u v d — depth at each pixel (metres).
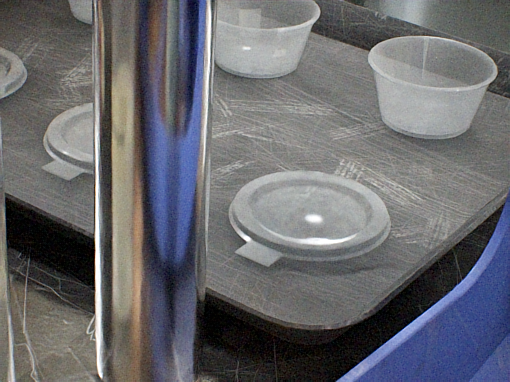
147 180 0.383
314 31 0.704
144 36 0.359
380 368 0.362
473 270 0.398
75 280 0.492
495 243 0.400
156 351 0.417
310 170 0.572
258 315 0.444
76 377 0.440
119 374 0.425
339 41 0.696
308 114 0.620
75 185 0.549
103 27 0.364
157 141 0.377
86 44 0.677
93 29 0.371
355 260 0.510
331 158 0.582
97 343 0.430
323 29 0.701
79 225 0.521
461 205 0.552
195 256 0.407
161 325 0.412
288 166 0.574
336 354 0.460
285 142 0.593
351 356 0.460
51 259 0.503
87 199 0.539
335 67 0.669
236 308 0.455
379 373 0.363
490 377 0.429
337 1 0.702
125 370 0.423
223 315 0.477
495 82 0.650
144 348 0.416
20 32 0.687
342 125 0.612
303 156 0.583
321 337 0.451
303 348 0.462
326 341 0.458
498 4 1.661
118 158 0.382
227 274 0.496
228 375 0.446
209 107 0.384
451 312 0.389
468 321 0.403
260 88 0.642
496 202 0.519
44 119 0.600
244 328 0.471
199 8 0.361
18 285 0.486
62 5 0.723
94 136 0.389
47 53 0.665
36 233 0.519
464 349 0.409
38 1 0.726
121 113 0.374
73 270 0.497
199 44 0.367
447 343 0.396
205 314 0.477
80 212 0.530
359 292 0.490
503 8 1.659
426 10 1.729
